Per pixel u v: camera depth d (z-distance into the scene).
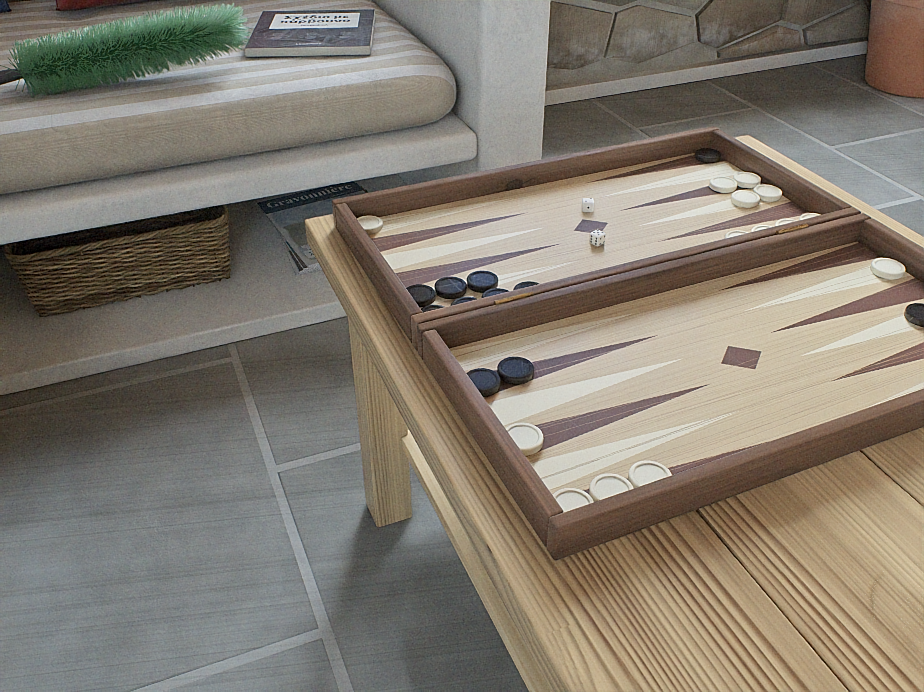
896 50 2.277
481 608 1.018
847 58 2.598
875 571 0.539
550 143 2.099
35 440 1.254
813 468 0.613
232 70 1.324
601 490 0.579
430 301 0.768
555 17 2.172
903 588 0.529
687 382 0.681
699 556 0.550
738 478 0.580
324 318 1.486
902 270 0.802
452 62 1.440
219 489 1.175
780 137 2.124
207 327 1.419
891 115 2.236
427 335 0.692
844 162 2.007
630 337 0.730
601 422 0.644
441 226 0.888
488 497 0.592
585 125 2.188
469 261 0.831
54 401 1.327
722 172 0.988
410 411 0.669
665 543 0.558
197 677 0.948
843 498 0.589
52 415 1.299
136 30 1.224
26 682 0.942
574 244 0.857
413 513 1.138
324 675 0.948
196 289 1.512
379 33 1.471
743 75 2.479
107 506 1.150
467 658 0.964
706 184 0.963
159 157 1.241
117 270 1.435
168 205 1.264
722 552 0.552
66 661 0.963
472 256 0.839
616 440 0.628
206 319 1.438
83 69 1.238
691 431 0.635
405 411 0.684
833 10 2.502
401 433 1.036
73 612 1.015
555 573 0.539
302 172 1.317
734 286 0.794
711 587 0.530
